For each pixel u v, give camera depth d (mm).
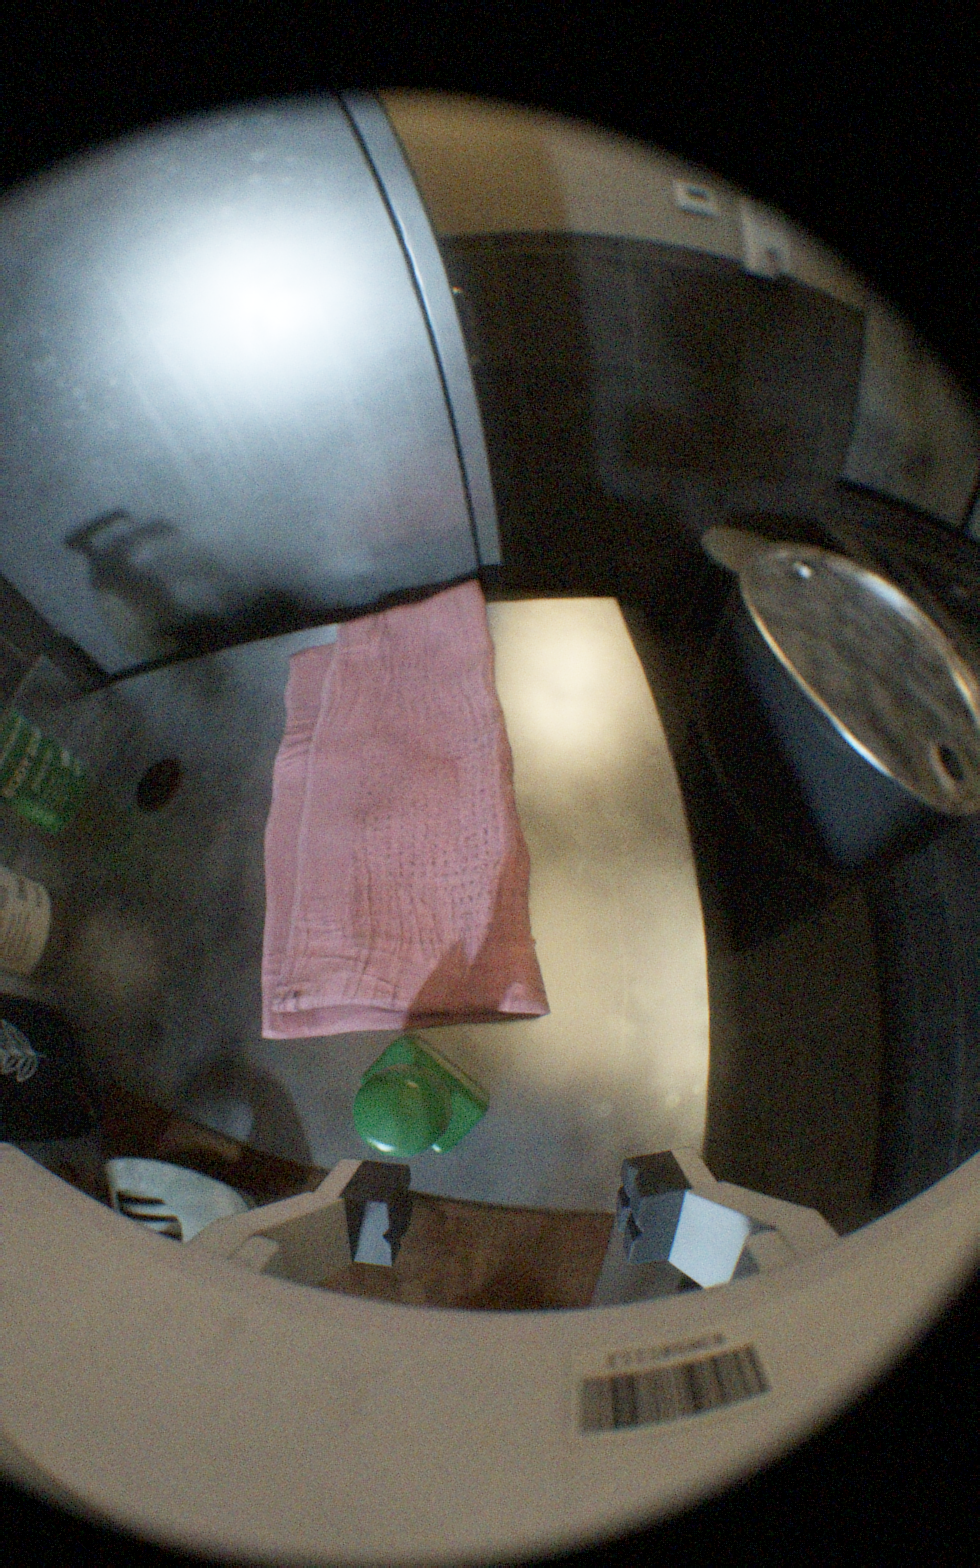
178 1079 193
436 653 248
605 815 192
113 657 399
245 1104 179
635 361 495
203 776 276
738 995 753
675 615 1165
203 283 98
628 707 212
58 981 242
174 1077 194
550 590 1208
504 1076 158
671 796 185
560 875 187
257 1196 156
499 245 311
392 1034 178
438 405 179
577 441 745
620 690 218
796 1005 683
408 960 179
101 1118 192
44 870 293
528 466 846
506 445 803
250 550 289
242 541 281
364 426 197
